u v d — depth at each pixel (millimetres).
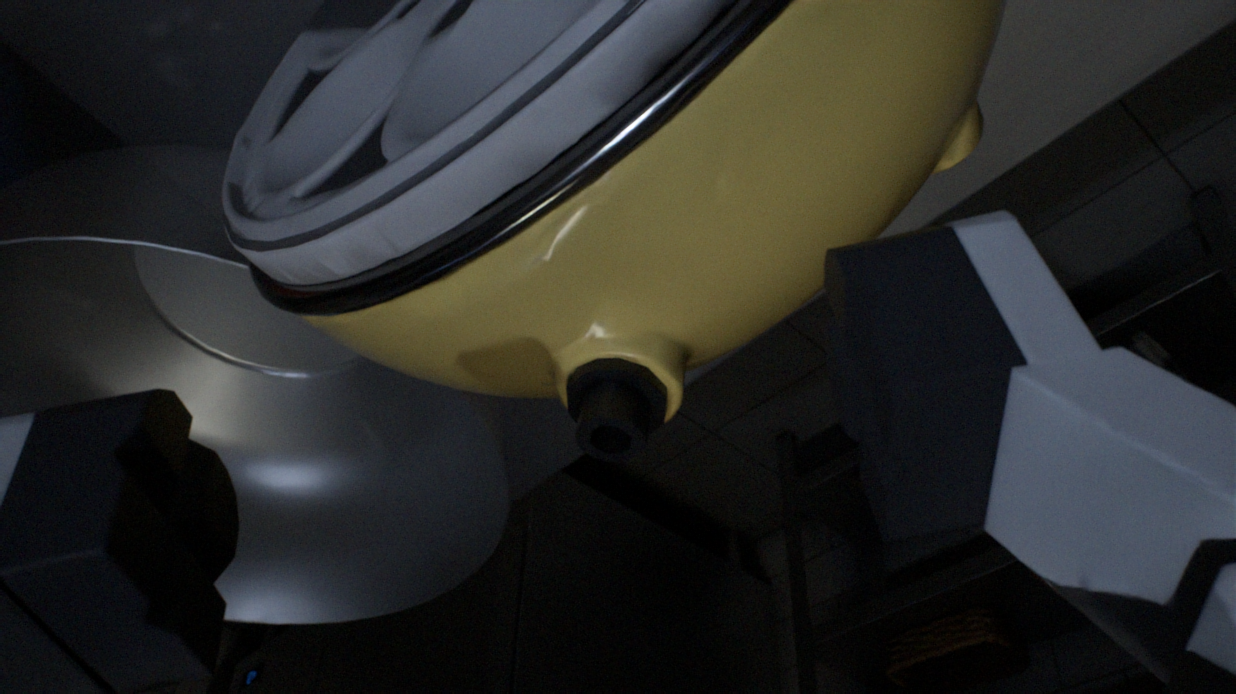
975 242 77
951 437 73
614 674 1708
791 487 1866
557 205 128
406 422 406
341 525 414
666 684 1783
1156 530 64
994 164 332
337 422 416
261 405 415
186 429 85
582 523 1825
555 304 141
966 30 144
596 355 148
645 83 123
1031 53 301
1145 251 1581
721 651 1926
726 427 1943
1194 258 1589
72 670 77
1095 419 64
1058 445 68
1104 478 66
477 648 1583
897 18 130
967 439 73
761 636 2033
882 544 1970
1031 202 1516
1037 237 1566
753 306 154
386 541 403
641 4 118
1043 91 311
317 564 408
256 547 411
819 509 1884
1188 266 1602
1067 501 70
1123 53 300
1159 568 66
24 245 337
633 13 118
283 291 164
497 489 350
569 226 130
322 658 2006
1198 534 61
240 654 2617
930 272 76
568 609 1704
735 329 159
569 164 125
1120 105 1387
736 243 139
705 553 2032
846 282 77
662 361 149
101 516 72
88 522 72
